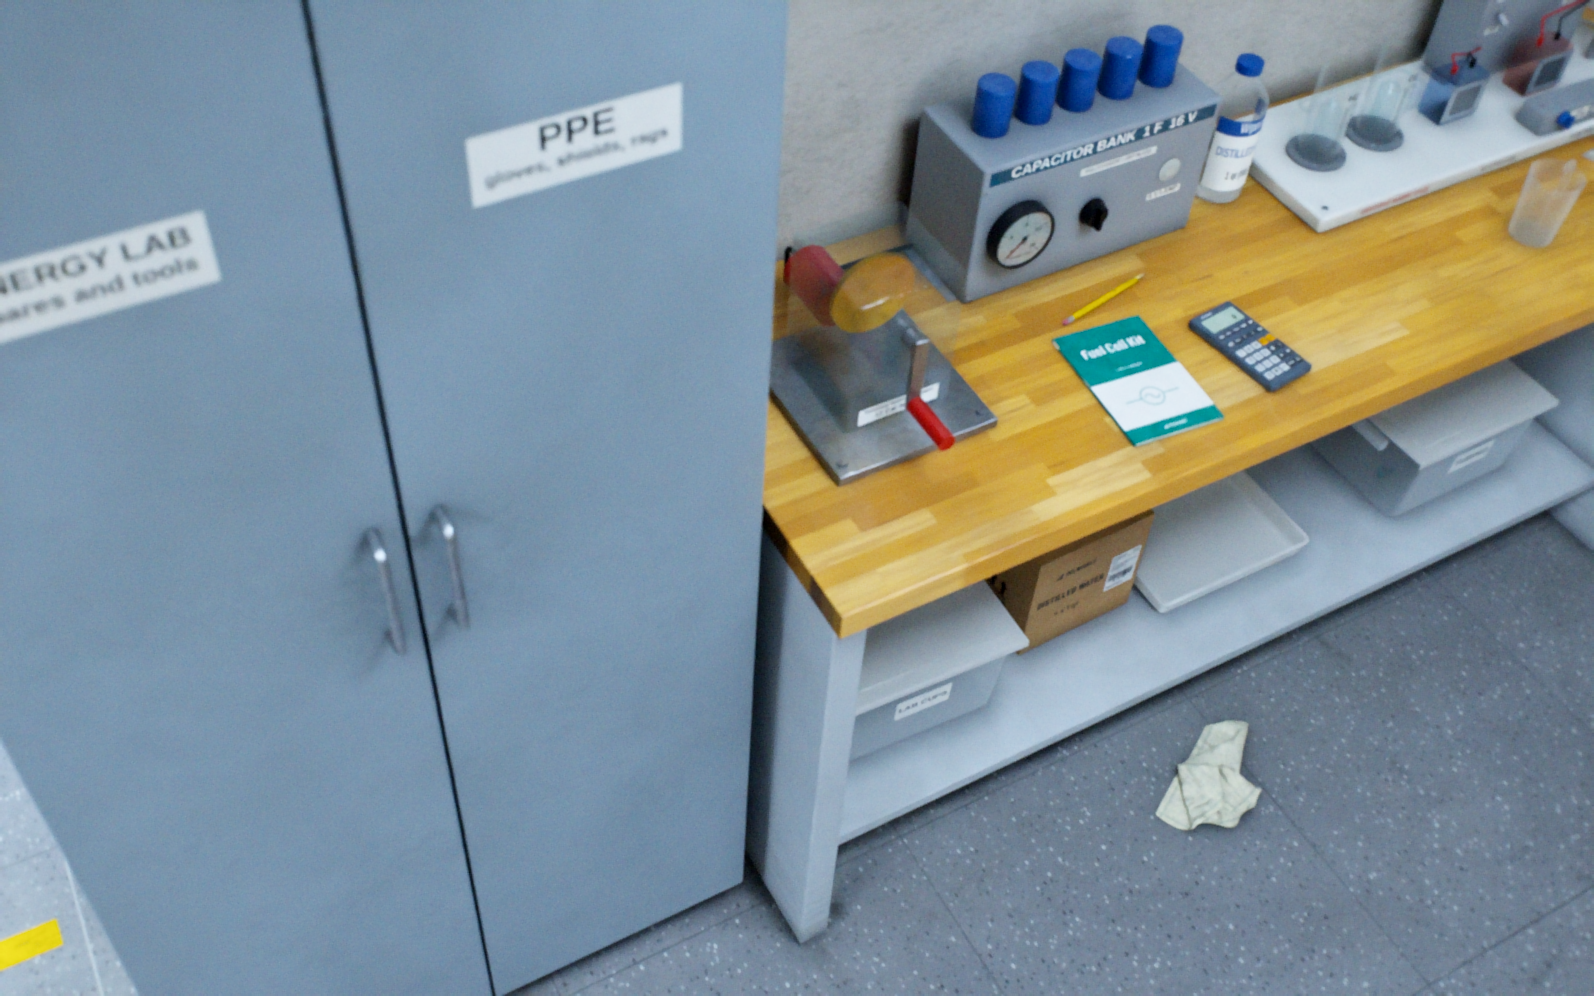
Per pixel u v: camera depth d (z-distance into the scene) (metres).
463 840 2.153
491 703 1.903
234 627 1.604
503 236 1.441
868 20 2.111
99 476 1.398
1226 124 2.367
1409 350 2.261
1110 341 2.235
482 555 1.717
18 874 2.599
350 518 1.583
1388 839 2.761
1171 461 2.092
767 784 2.451
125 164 1.215
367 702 1.787
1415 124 2.585
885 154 2.294
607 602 1.883
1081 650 2.798
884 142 2.277
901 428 2.089
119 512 1.435
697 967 2.545
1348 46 2.664
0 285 1.230
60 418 1.338
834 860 2.430
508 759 1.999
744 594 2.013
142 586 1.508
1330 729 2.910
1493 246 2.429
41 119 1.160
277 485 1.507
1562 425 3.191
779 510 2.003
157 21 1.154
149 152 1.218
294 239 1.334
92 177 1.209
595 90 1.384
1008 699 2.721
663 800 2.257
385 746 1.857
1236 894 2.677
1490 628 3.086
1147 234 2.386
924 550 1.970
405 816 1.971
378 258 1.390
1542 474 3.141
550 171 1.418
